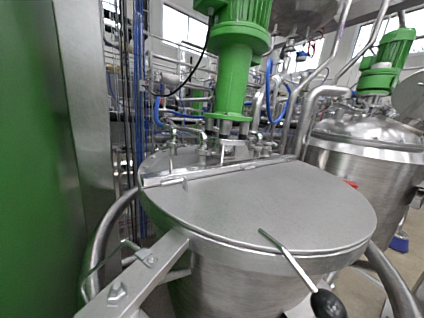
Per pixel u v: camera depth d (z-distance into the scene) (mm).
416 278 1595
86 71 512
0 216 243
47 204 411
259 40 505
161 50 4950
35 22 429
